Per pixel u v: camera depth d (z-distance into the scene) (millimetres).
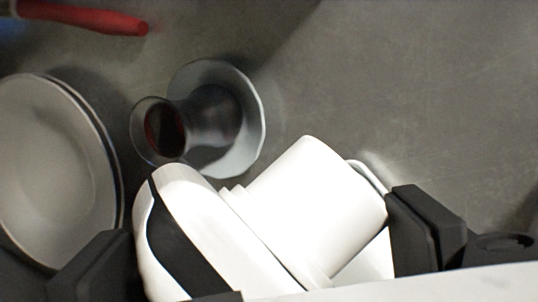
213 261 113
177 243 111
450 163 396
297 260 121
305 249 124
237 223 115
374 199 127
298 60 436
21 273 661
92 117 538
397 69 399
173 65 498
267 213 123
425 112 396
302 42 430
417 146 405
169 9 486
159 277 111
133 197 565
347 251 129
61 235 602
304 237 123
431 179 406
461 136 388
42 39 575
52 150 586
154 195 117
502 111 371
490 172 384
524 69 358
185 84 482
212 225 112
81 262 114
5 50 608
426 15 380
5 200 629
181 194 113
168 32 492
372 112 416
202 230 112
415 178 412
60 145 577
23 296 624
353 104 422
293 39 434
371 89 412
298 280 121
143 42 509
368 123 420
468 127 384
